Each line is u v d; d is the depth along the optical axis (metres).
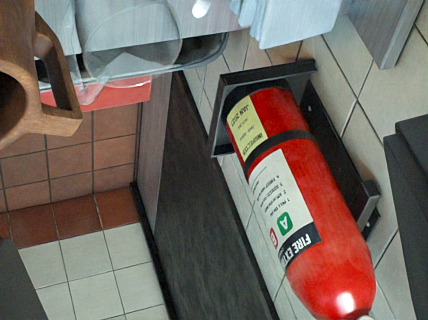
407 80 0.776
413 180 0.079
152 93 2.025
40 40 0.596
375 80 0.839
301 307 1.184
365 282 0.809
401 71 0.784
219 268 1.666
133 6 0.712
